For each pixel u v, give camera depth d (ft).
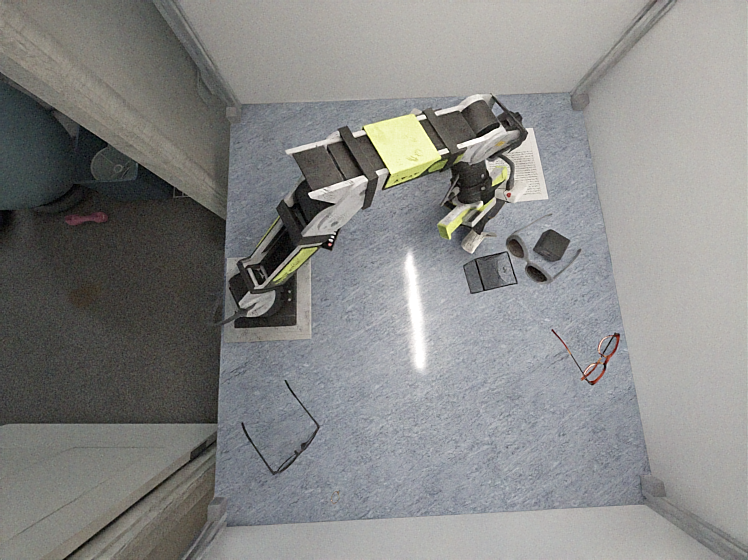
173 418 4.326
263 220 2.205
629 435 1.957
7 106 3.651
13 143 3.671
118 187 4.401
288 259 1.285
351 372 2.019
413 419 1.968
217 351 4.493
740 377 1.427
